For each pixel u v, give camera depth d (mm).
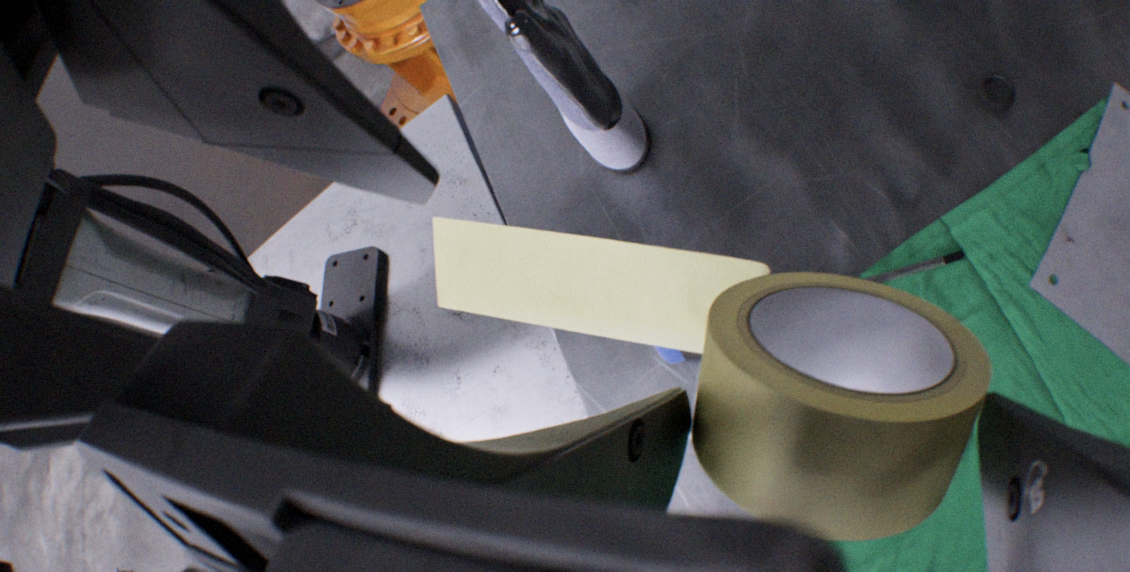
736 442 124
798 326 157
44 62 94
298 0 1815
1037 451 82
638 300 183
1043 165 339
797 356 161
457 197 587
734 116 450
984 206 355
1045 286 322
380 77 1938
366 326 581
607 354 445
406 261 594
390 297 591
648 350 433
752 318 142
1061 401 303
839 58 425
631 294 183
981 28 379
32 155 91
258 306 424
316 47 90
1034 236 334
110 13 75
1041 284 324
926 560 318
